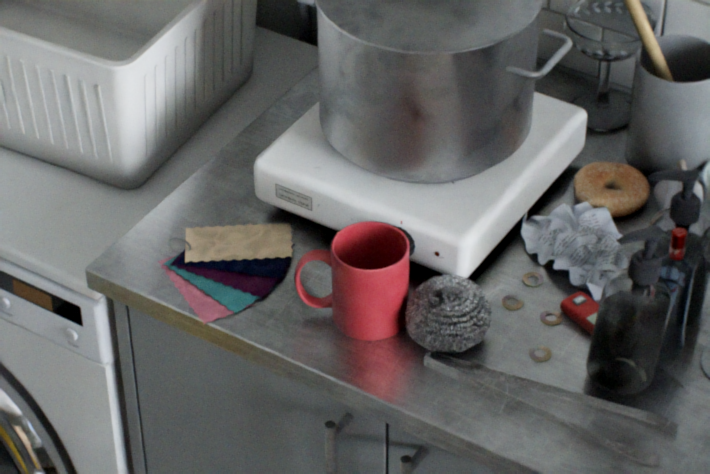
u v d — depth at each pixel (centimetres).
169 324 195.8
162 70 213.5
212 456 212.8
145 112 213.5
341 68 190.5
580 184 204.5
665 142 204.2
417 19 186.3
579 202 205.7
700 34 211.1
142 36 244.4
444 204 194.1
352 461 197.4
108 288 198.6
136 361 210.8
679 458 174.8
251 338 189.7
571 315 189.9
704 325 189.3
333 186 197.2
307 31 246.1
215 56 224.6
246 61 233.6
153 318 204.0
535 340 188.2
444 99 187.3
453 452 179.9
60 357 218.4
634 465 174.3
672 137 203.5
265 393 199.7
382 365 186.0
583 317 188.7
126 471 226.6
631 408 178.3
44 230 214.0
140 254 200.7
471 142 191.8
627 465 174.3
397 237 188.0
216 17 220.8
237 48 229.8
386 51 184.7
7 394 226.4
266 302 194.0
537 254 198.9
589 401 180.1
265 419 202.4
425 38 184.5
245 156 214.1
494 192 195.4
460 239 190.0
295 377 188.1
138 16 243.1
